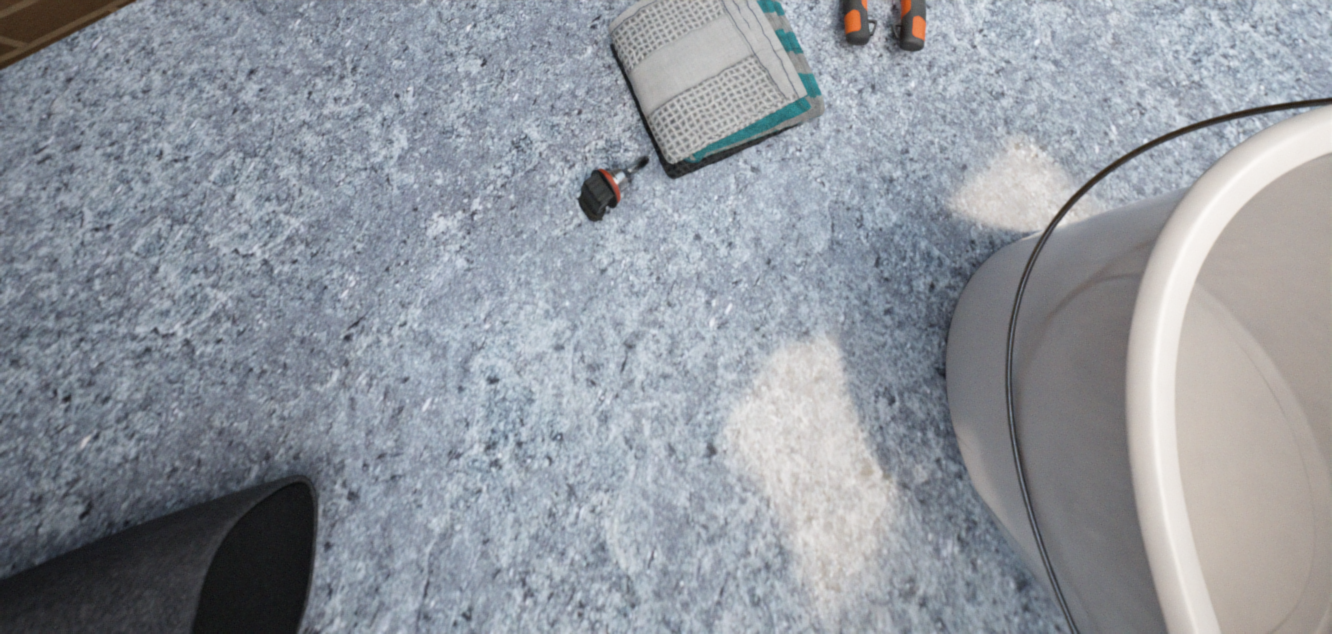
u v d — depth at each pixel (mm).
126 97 512
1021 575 371
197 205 474
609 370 417
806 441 397
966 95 488
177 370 429
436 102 500
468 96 502
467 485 395
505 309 435
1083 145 469
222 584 324
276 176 480
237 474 404
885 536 378
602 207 439
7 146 499
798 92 457
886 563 373
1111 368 219
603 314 431
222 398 421
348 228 462
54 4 907
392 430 409
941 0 523
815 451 395
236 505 346
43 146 498
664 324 427
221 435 413
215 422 416
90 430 419
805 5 526
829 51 507
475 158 480
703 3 486
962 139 473
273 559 353
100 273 457
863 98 489
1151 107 480
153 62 524
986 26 512
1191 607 165
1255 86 485
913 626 363
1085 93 486
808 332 422
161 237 465
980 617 364
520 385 415
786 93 452
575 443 401
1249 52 496
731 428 401
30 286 456
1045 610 365
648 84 466
